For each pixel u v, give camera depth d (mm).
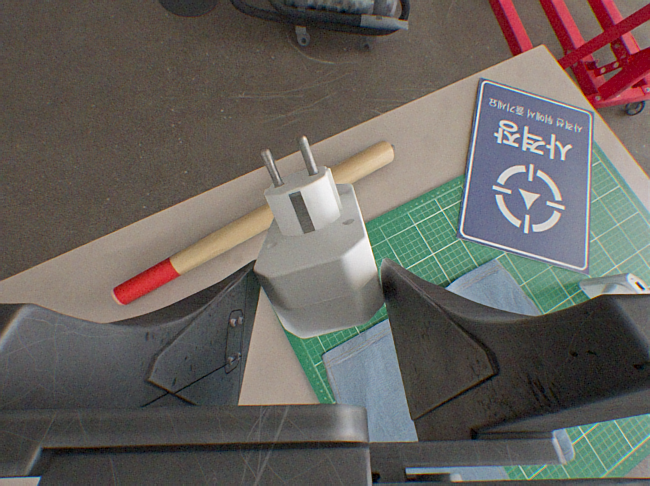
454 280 423
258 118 1262
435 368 88
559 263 444
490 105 498
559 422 57
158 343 63
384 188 448
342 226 140
